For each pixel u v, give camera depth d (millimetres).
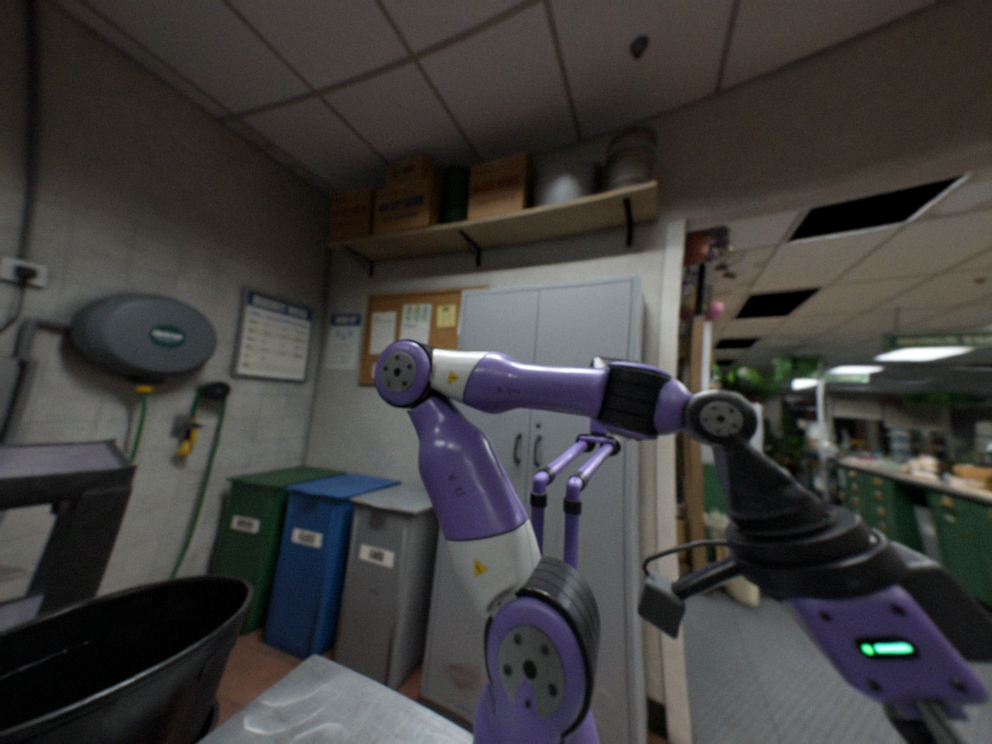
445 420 306
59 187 1810
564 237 2030
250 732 461
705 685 1904
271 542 2050
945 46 1539
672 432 249
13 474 802
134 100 2014
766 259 3419
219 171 2265
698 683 1907
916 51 1565
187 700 485
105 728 429
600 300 1471
